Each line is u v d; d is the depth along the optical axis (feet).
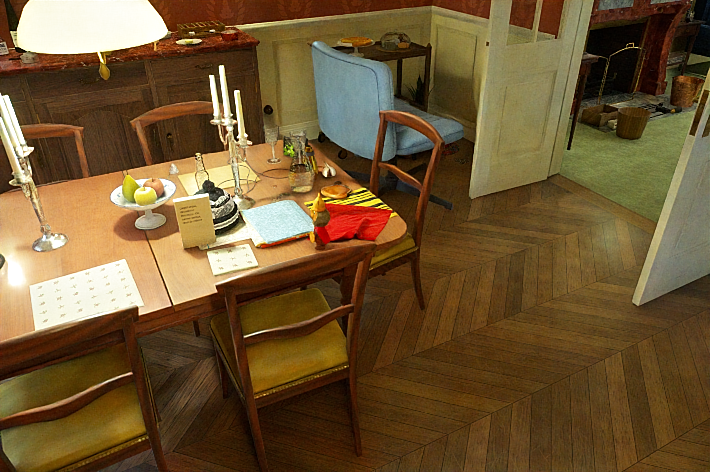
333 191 6.972
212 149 12.204
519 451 6.554
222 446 6.654
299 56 14.028
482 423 6.911
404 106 11.985
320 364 5.857
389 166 8.321
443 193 12.366
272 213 6.426
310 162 7.229
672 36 17.689
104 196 7.043
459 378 7.566
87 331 4.055
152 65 10.793
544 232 10.873
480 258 10.103
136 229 6.319
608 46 18.522
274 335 5.139
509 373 7.638
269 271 4.549
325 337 6.080
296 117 14.795
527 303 8.961
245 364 5.277
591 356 7.907
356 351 5.908
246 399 5.565
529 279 9.528
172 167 7.593
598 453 6.520
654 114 16.737
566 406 7.130
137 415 5.214
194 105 8.394
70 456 4.916
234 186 7.245
